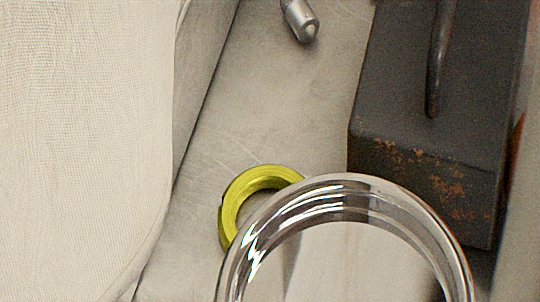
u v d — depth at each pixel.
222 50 0.881
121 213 0.601
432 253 0.634
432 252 0.634
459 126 0.760
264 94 0.861
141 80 0.581
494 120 0.759
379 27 0.797
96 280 0.607
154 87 0.603
